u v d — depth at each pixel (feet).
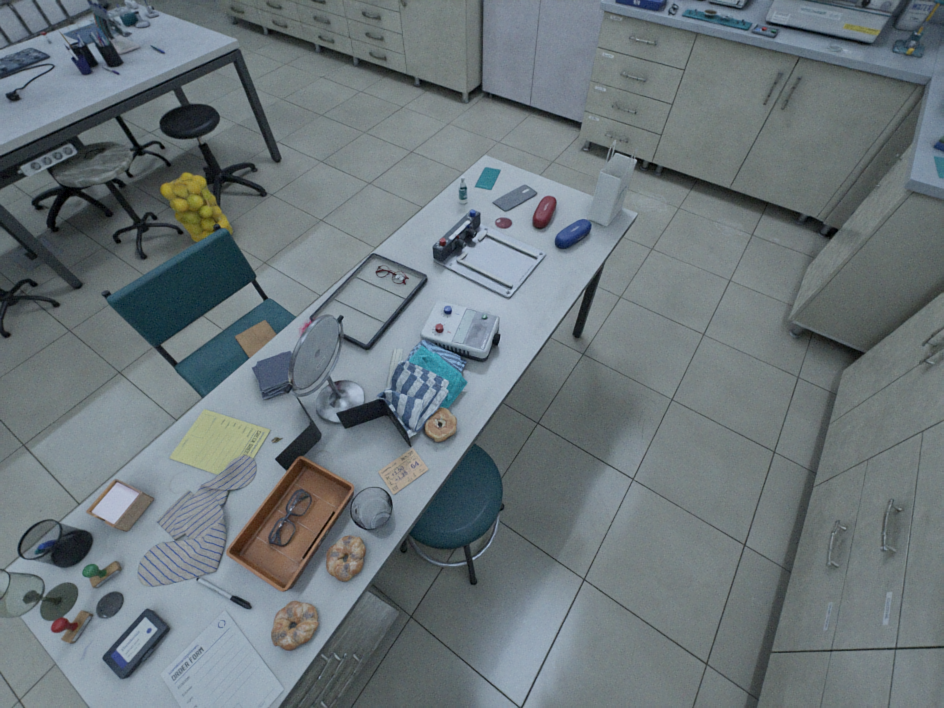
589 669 4.970
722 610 5.283
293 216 9.403
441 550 5.678
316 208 9.547
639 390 6.973
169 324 5.046
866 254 6.003
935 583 3.327
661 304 7.963
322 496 3.615
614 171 5.370
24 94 7.360
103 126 11.475
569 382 7.064
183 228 9.211
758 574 5.498
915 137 5.777
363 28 12.049
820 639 4.162
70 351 7.473
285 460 3.627
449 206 5.698
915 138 5.755
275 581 3.205
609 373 7.153
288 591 3.237
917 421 4.499
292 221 9.312
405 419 3.882
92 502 3.609
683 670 4.959
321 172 10.281
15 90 7.307
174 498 3.623
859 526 4.488
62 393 7.016
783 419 6.676
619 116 9.546
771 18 7.520
